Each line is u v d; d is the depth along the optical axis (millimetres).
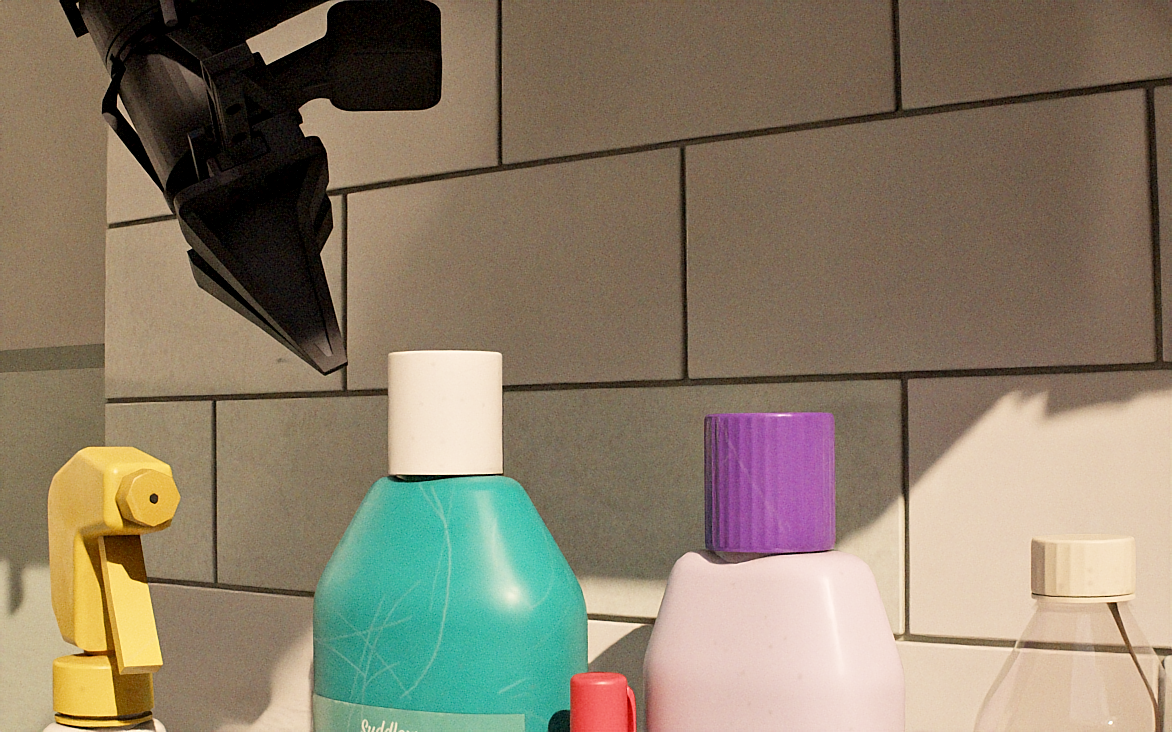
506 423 739
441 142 769
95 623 508
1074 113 581
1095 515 572
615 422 702
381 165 792
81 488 499
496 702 582
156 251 898
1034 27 591
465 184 758
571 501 715
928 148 616
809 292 646
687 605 556
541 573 595
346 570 616
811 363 645
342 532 801
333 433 807
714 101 676
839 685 515
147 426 898
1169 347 557
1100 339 573
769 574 534
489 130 751
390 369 623
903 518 620
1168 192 559
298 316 624
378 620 599
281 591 832
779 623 527
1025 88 593
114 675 504
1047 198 586
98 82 958
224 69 569
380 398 788
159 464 487
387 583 600
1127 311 567
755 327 661
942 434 610
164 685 885
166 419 888
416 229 776
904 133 623
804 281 648
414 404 612
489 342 746
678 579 563
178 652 877
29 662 987
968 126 606
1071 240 580
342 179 809
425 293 772
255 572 840
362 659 603
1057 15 585
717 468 549
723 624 543
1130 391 566
